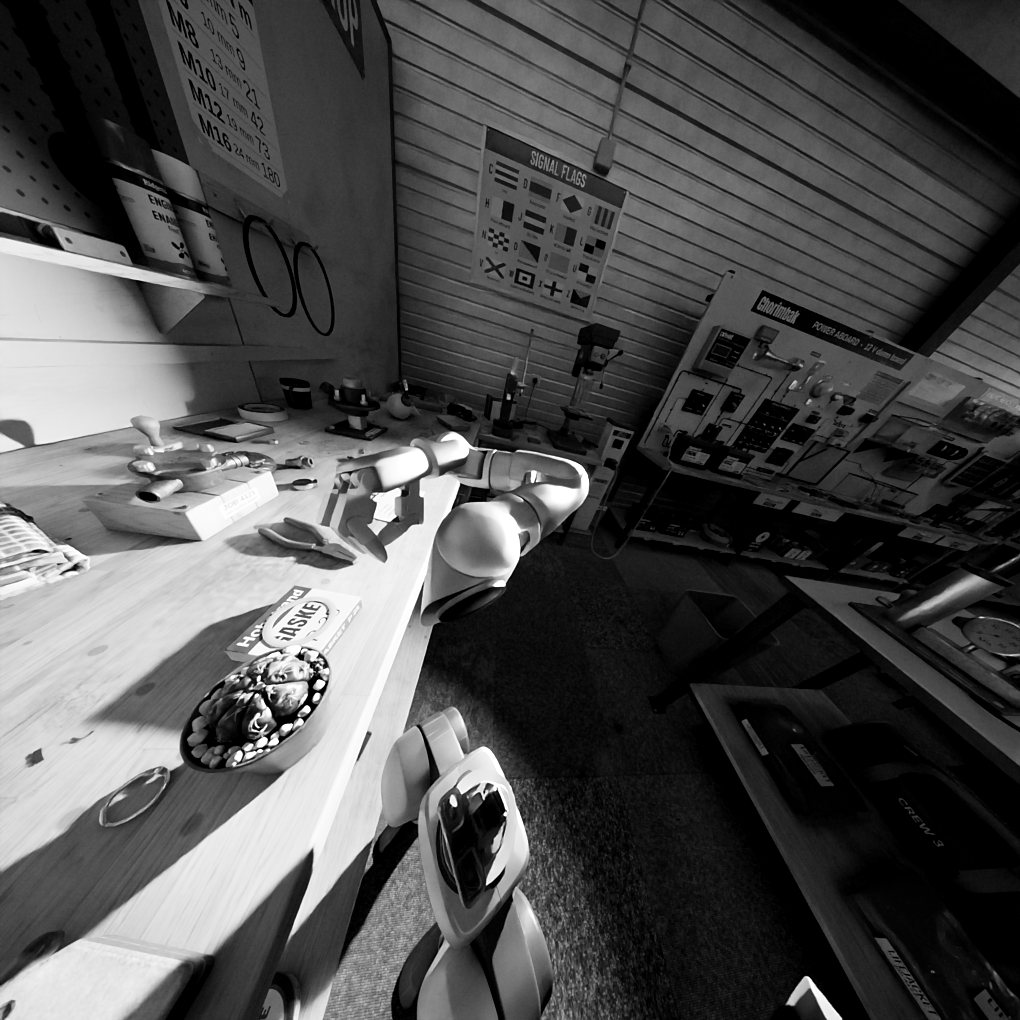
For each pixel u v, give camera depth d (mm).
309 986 450
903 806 764
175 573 329
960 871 668
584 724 1063
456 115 1346
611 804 881
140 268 460
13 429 434
